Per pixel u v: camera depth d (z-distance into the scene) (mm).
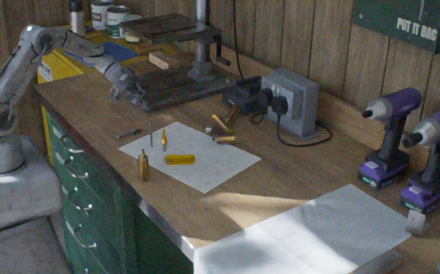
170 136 1677
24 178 1451
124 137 1668
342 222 1312
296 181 1471
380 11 1485
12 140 1446
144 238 1776
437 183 1338
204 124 1753
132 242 1728
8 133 1428
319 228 1291
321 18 1708
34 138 2962
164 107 1847
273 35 1919
